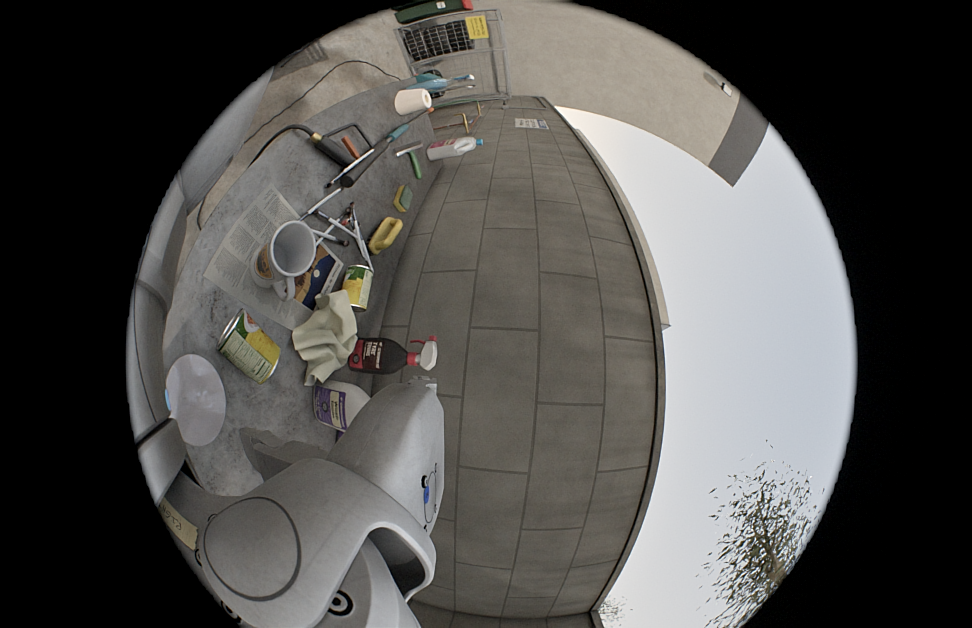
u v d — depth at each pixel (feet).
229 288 0.354
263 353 0.547
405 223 2.034
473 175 2.413
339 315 1.149
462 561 1.474
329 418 1.055
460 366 1.857
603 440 1.602
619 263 1.889
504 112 3.361
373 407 0.251
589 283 1.878
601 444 1.597
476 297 1.965
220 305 0.316
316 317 0.997
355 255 1.376
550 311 1.865
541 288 1.916
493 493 1.618
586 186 2.178
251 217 0.330
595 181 2.198
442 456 0.359
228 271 0.316
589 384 1.710
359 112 0.536
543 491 1.575
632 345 1.722
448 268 2.066
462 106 4.111
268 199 0.383
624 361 1.706
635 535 1.288
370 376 1.825
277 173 0.328
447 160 2.635
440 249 2.133
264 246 0.434
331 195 0.813
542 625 0.962
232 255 0.308
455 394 1.817
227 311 0.372
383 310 1.963
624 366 1.698
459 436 1.746
